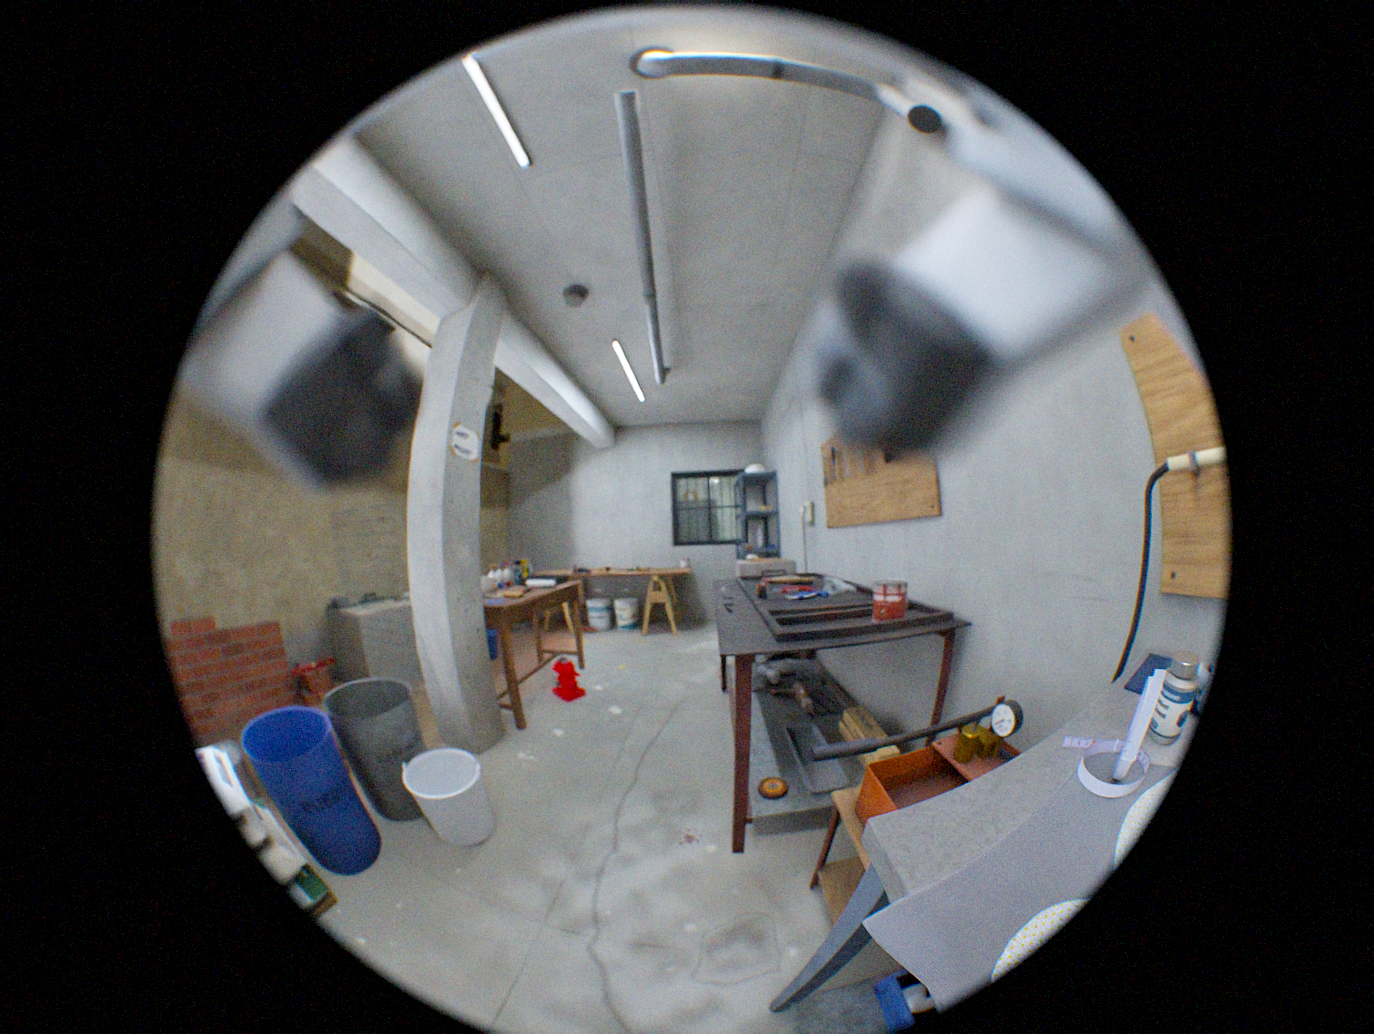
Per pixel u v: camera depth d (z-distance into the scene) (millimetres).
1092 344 201
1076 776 78
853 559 1603
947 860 91
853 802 510
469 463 1382
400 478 2354
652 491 4264
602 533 4294
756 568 2817
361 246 481
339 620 1412
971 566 723
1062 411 345
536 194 818
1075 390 292
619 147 646
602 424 3770
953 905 52
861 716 1084
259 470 783
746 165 770
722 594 1530
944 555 857
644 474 4273
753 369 2827
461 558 1323
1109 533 257
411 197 498
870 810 422
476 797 708
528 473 4370
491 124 326
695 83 322
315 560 1368
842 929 129
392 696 918
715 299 1822
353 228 358
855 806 496
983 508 666
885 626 762
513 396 4411
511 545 4371
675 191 940
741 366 2774
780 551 3404
